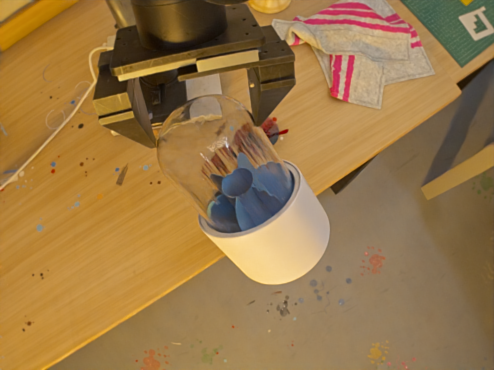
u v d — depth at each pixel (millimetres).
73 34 726
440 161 1635
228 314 1500
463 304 1519
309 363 1468
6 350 607
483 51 909
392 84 717
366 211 1587
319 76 716
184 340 1476
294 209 418
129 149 682
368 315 1507
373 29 711
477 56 906
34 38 725
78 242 649
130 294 635
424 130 1661
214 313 1499
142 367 1449
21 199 661
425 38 909
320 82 714
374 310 1512
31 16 692
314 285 1527
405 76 719
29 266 638
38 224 652
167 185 671
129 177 673
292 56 283
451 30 915
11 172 669
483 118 1682
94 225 655
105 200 664
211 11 264
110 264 644
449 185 1393
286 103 704
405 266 1547
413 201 1599
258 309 1506
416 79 721
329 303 1515
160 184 671
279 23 732
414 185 1612
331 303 1515
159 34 264
